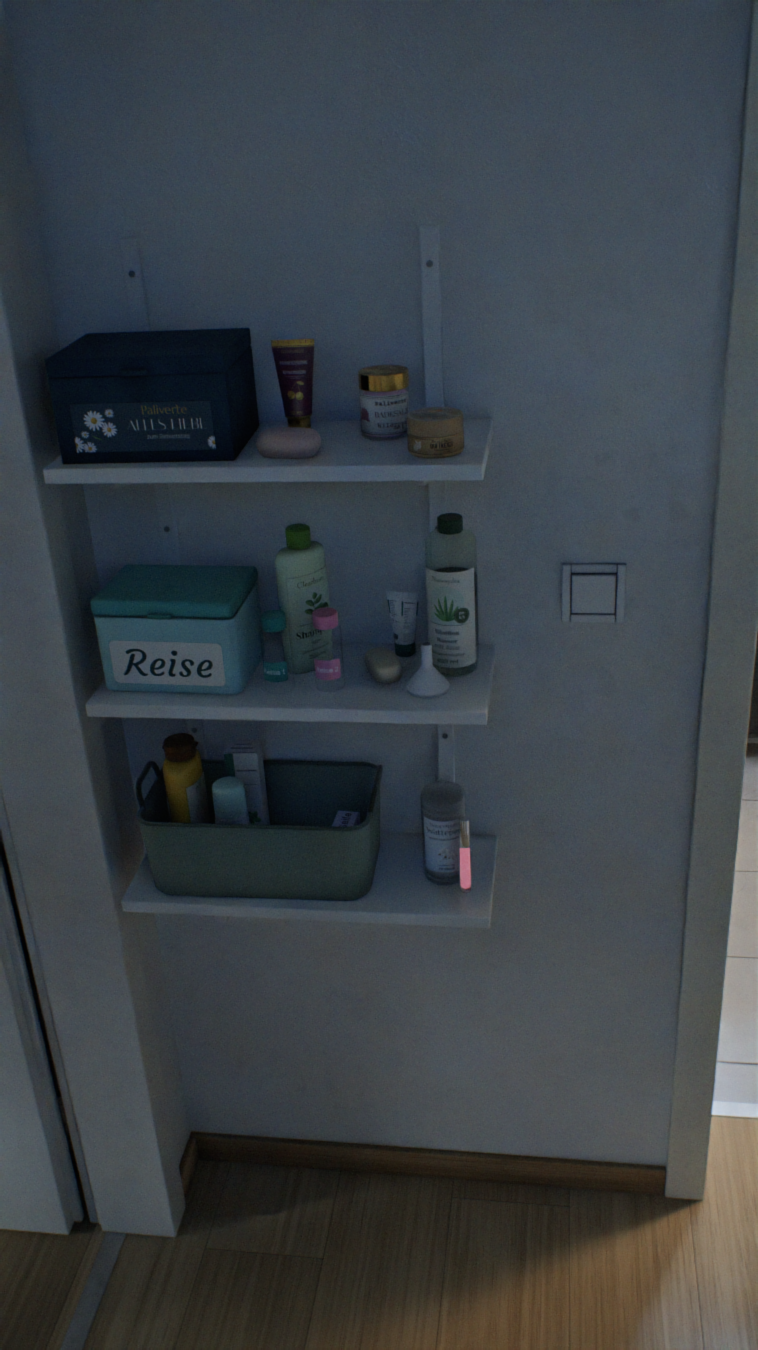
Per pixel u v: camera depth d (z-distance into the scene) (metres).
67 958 1.746
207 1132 2.110
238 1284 1.906
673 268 1.376
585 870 1.758
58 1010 1.794
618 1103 1.950
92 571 1.634
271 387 1.502
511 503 1.526
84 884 1.680
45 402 1.478
